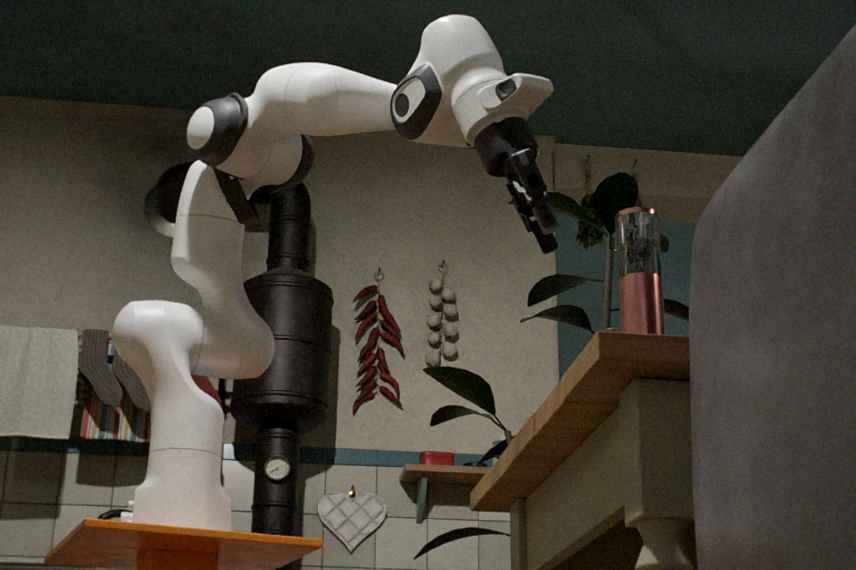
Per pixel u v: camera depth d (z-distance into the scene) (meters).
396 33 3.681
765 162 0.745
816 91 0.683
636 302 1.450
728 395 0.762
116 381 3.434
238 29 3.672
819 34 3.658
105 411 3.527
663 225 4.893
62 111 4.088
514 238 4.131
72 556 1.948
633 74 3.874
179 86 3.974
